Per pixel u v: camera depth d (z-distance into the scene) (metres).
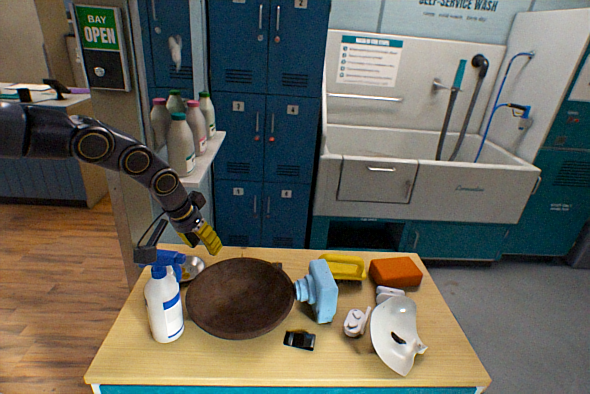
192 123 1.141
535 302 2.141
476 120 2.638
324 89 1.991
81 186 2.618
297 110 1.820
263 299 0.808
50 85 2.421
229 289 0.826
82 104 2.540
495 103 2.283
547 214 2.277
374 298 0.864
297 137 1.894
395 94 2.517
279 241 2.225
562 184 2.169
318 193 2.030
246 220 2.137
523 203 2.128
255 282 0.845
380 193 2.048
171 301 0.651
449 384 0.675
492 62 2.434
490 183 2.048
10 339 1.613
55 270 2.063
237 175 1.988
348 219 2.141
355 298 0.859
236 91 1.761
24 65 3.812
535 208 2.249
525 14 2.227
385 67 2.422
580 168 2.117
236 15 1.593
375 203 2.082
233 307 0.784
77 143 0.352
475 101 2.427
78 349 1.593
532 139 2.111
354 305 0.836
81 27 0.779
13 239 2.304
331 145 2.641
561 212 2.274
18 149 0.318
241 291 0.829
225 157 1.932
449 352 0.728
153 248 0.465
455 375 0.678
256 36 1.640
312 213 2.155
